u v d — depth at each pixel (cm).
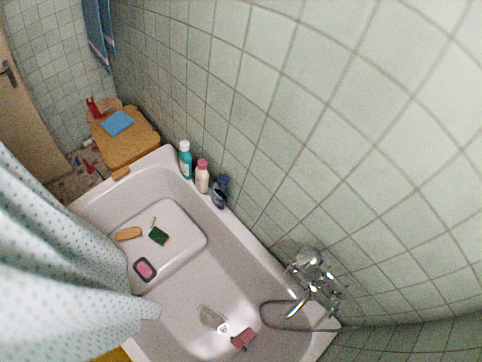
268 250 81.4
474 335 12.7
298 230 58.8
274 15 29.4
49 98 106.9
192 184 92.5
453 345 16.4
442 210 22.5
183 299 102.4
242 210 80.6
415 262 30.3
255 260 80.4
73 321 22.9
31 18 58.3
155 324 84.3
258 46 36.2
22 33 60.0
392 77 21.3
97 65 121.5
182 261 100.3
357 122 29.8
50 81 99.4
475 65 10.3
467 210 18.2
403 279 34.3
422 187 24.6
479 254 16.7
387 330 42.0
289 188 52.6
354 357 43.4
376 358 35.4
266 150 51.9
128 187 92.6
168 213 109.7
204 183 83.5
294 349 65.4
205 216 97.8
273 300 88.1
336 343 58.3
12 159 26.2
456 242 21.1
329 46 26.2
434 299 27.5
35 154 108.6
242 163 63.4
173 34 53.6
